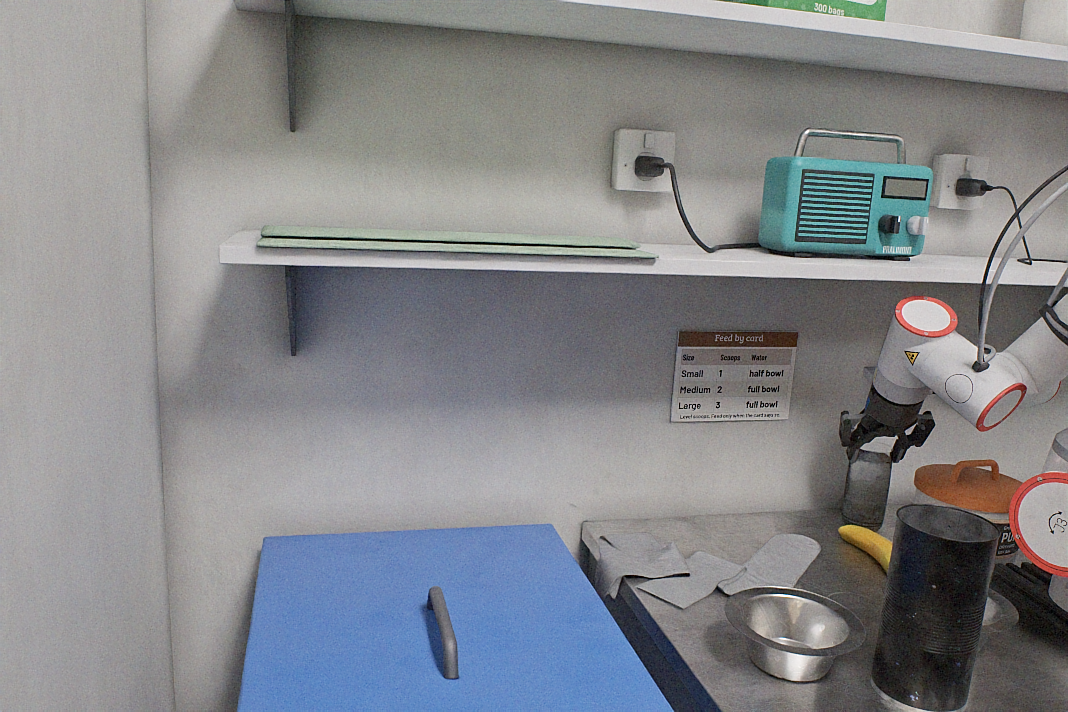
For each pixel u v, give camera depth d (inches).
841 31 39.39
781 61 48.96
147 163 41.46
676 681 39.66
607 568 46.39
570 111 46.68
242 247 35.16
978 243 54.92
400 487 49.07
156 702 43.15
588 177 47.73
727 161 49.51
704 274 40.41
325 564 43.84
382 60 43.76
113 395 34.83
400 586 41.95
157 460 44.15
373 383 47.36
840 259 45.24
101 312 32.91
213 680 48.91
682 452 52.99
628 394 51.24
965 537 35.52
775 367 53.06
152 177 42.35
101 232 32.85
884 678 35.01
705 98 48.35
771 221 45.60
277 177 43.79
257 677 33.71
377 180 45.03
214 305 44.42
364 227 45.40
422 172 45.49
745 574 45.88
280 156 43.60
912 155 52.34
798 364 53.62
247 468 46.71
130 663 37.44
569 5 36.82
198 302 44.19
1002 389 40.19
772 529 52.46
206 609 47.89
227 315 44.69
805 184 43.77
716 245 46.82
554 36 45.00
